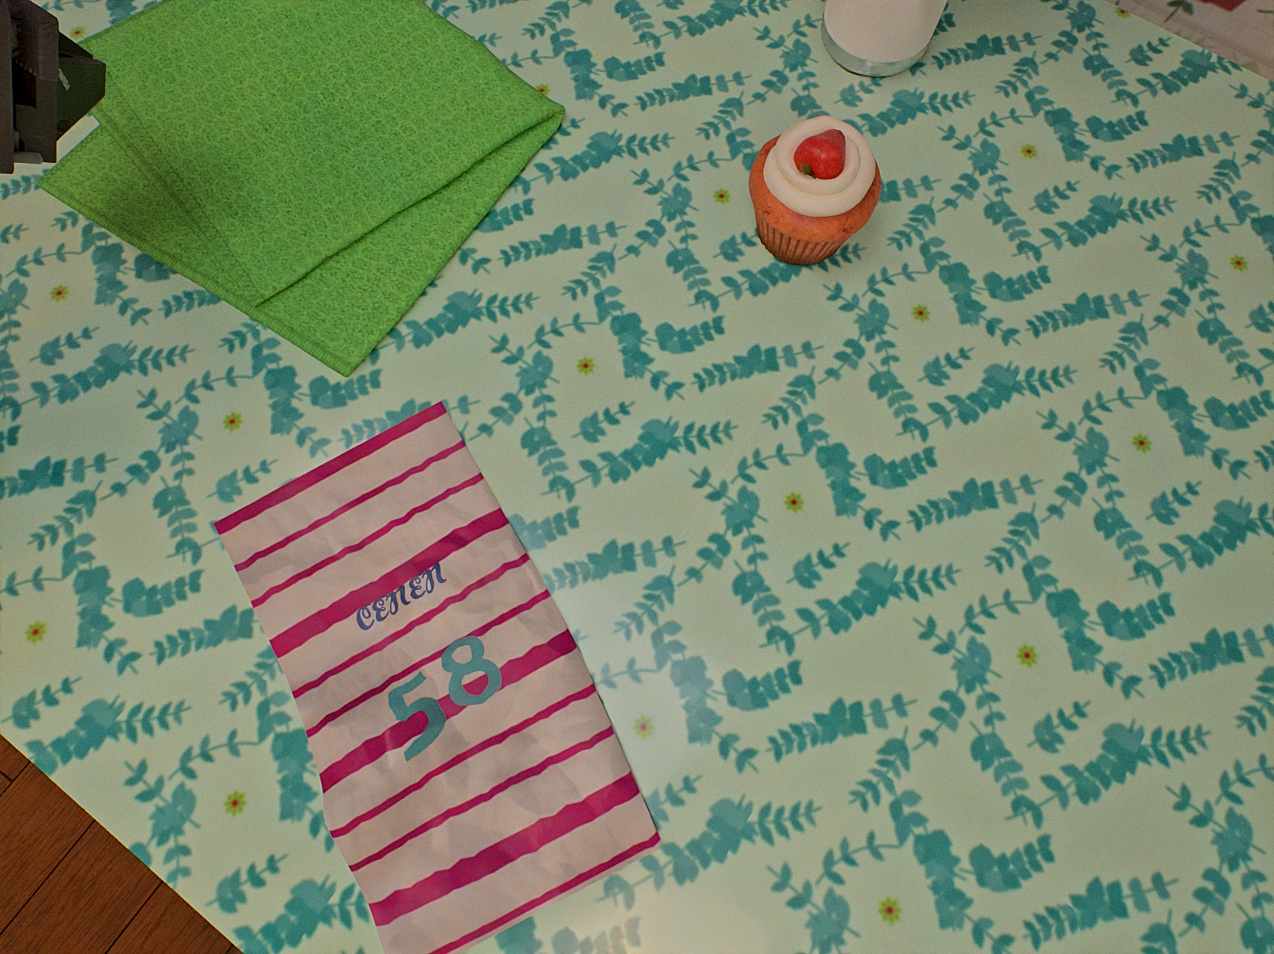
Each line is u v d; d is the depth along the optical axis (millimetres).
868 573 376
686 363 409
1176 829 342
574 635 366
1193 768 350
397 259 420
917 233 435
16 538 378
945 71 470
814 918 330
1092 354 412
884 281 425
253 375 406
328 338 405
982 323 418
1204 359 412
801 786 346
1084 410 402
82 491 386
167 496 385
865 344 413
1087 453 395
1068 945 328
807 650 364
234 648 363
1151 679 361
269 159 431
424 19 461
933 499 387
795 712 356
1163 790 347
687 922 330
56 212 435
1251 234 436
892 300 421
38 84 312
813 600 372
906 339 414
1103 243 433
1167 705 358
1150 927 330
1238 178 447
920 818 343
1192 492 389
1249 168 449
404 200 421
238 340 412
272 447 394
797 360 410
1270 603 373
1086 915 331
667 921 330
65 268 424
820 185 365
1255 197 443
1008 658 364
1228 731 355
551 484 388
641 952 326
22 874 969
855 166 366
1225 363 411
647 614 369
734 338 414
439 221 428
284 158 431
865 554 379
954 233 435
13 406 399
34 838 982
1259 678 362
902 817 343
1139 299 423
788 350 412
